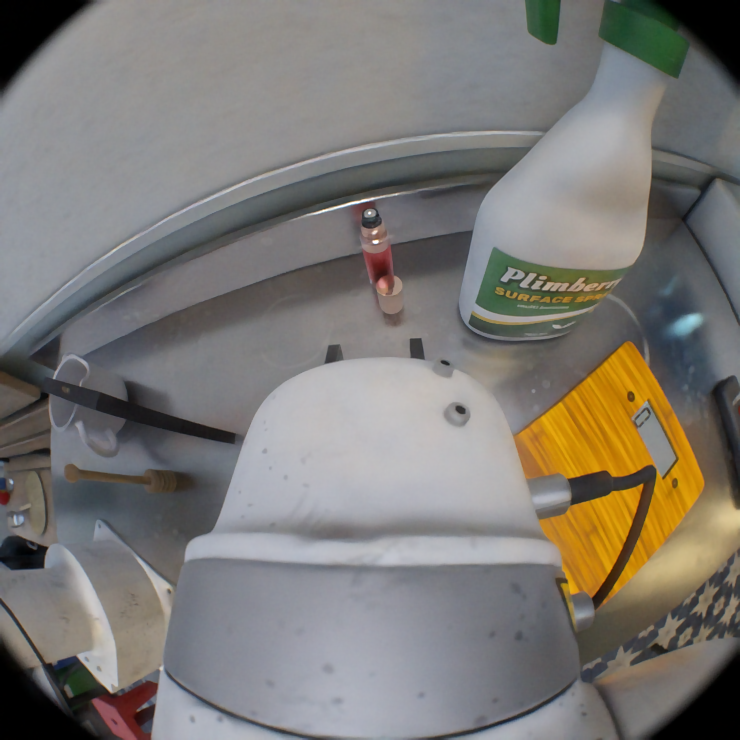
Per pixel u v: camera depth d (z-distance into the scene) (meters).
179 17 0.061
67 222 0.147
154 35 0.064
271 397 0.079
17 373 0.280
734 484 0.146
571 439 0.185
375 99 0.151
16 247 0.130
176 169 0.159
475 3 0.082
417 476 0.050
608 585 0.059
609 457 0.175
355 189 0.222
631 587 0.148
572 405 0.192
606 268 0.128
